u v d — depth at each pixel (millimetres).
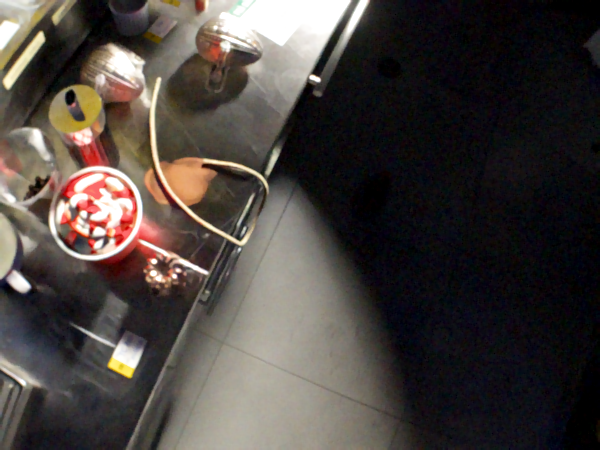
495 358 1605
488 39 2025
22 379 536
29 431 535
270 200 1638
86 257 541
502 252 1725
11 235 588
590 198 1875
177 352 1188
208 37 670
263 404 1446
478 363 1590
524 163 1858
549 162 1884
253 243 1587
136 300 612
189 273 633
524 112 1936
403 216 1700
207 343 1473
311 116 1755
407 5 1998
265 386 1463
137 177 658
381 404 1502
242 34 678
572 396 1608
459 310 1634
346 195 1687
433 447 1484
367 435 1466
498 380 1584
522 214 1787
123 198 566
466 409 1537
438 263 1671
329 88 1802
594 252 1802
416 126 1816
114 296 608
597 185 1903
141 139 675
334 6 799
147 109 689
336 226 1649
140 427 1058
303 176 1682
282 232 1613
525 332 1651
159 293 598
